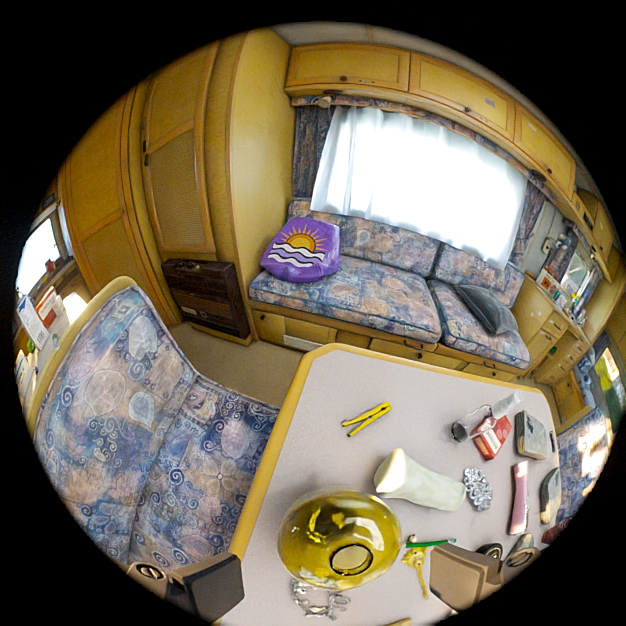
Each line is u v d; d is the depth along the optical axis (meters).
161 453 0.311
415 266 1.027
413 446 0.200
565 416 0.602
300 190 0.983
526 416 0.184
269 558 0.090
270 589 0.053
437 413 0.234
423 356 0.892
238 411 0.457
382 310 0.793
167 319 1.128
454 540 0.087
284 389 0.972
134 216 0.545
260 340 1.188
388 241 0.986
